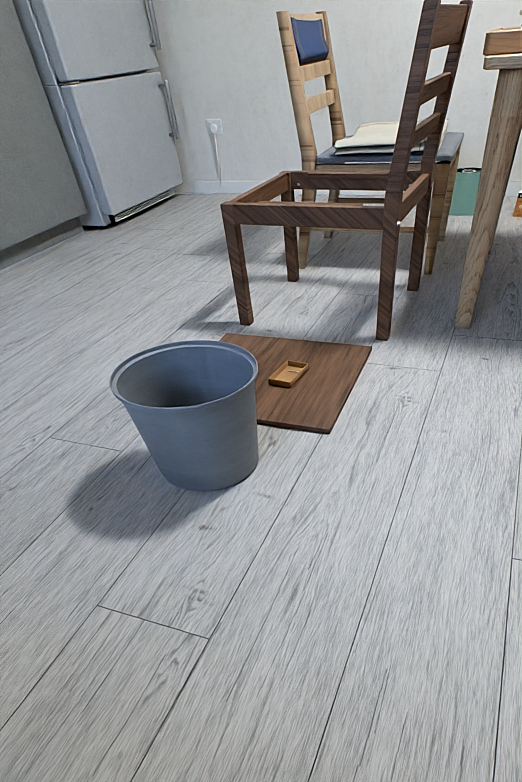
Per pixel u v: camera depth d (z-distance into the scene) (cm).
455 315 160.1
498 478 102.5
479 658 74.1
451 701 69.7
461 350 143.0
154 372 104.4
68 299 192.6
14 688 75.4
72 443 121.6
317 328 159.7
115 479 110.4
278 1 233.0
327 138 268.1
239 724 69.2
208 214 272.8
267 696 71.9
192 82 269.2
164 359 104.0
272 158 284.5
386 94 245.8
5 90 197.8
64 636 81.5
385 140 159.1
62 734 69.8
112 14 223.8
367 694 71.2
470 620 78.8
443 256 200.6
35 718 71.8
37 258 234.1
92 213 255.4
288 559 90.4
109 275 209.9
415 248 165.6
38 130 215.1
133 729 69.7
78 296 194.3
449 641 76.4
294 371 135.9
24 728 70.8
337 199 214.6
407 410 122.6
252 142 281.6
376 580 85.7
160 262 218.1
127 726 70.1
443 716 68.3
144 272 210.0
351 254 209.6
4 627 83.6
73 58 210.4
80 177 242.8
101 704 72.7
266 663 75.7
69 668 77.2
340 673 73.8
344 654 76.0
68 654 79.0
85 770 66.1
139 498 105.2
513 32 102.8
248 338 154.1
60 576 90.9
